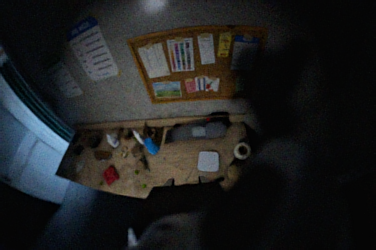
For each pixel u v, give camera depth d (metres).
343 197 0.243
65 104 0.640
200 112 0.720
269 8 0.279
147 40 0.388
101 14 0.288
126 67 0.482
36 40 0.258
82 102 0.637
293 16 0.277
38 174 0.842
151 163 0.635
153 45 0.405
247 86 0.551
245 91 0.575
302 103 0.623
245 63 0.456
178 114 0.736
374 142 0.223
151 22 0.343
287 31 0.329
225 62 0.461
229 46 0.405
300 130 0.870
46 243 0.583
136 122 0.774
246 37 0.370
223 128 0.629
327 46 0.320
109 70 0.483
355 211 0.180
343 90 0.431
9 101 0.479
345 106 0.430
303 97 0.584
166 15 0.328
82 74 0.480
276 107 0.599
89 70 0.467
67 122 0.815
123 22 0.330
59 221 0.906
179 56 0.445
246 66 0.466
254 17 0.316
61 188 1.158
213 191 0.103
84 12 0.262
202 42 0.399
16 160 0.553
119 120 0.787
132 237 0.488
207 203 0.085
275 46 0.389
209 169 0.574
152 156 0.663
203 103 0.662
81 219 1.002
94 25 0.312
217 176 0.558
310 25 0.280
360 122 0.324
